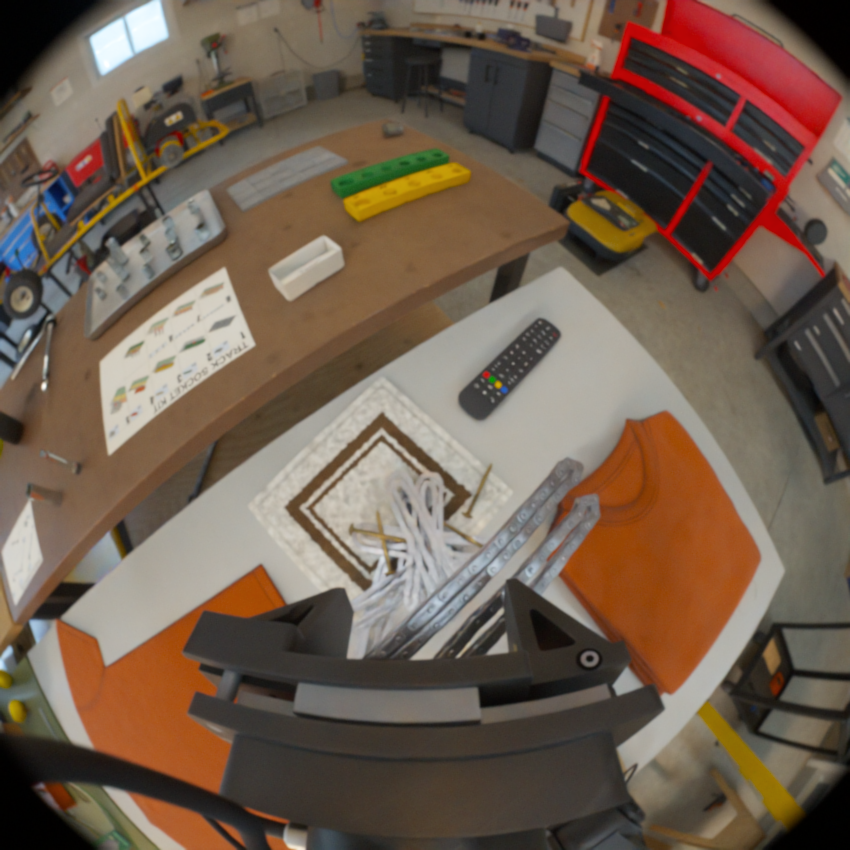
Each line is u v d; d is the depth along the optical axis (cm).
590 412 44.9
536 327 47.0
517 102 160.1
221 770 23.7
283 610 9.3
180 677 28.9
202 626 6.8
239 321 36.3
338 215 43.3
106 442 30.3
